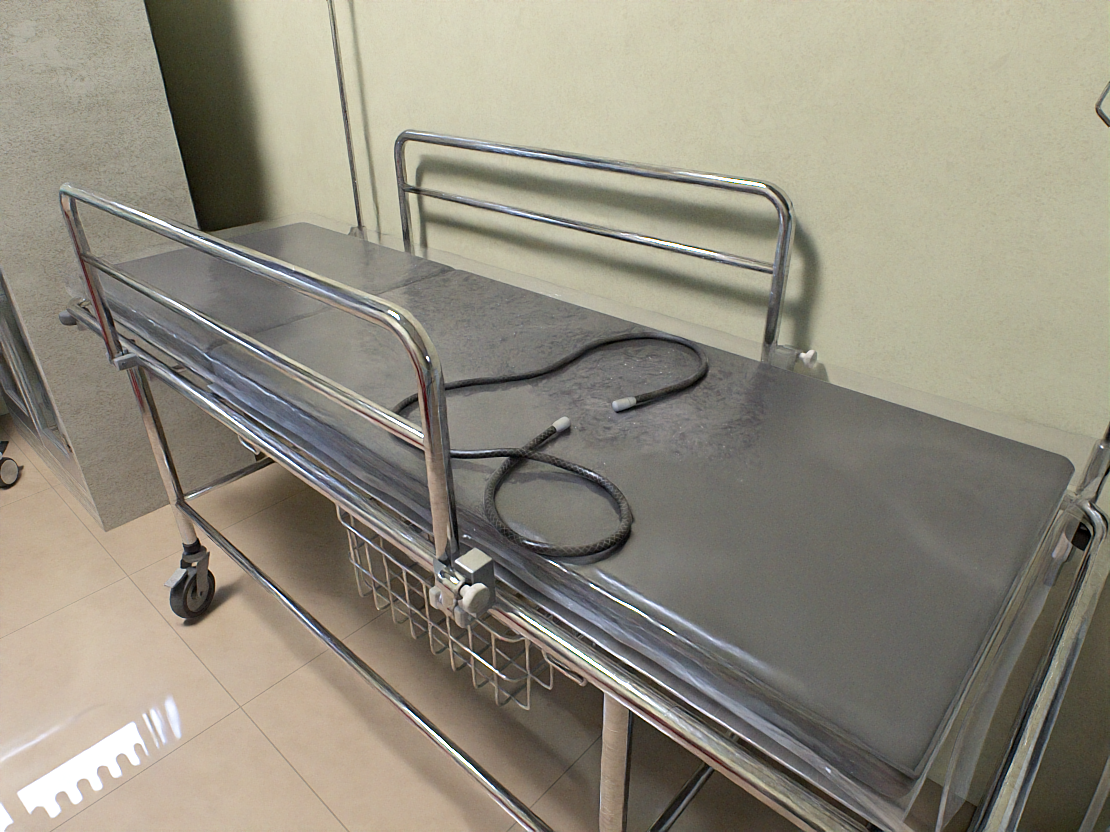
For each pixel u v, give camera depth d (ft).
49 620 5.685
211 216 8.426
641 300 4.580
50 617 5.713
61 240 5.636
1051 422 3.244
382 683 3.866
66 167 5.503
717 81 3.712
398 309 2.125
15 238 5.410
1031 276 3.088
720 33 3.609
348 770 4.538
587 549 2.339
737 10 3.510
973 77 2.964
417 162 5.558
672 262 4.315
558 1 4.175
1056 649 2.309
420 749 4.663
